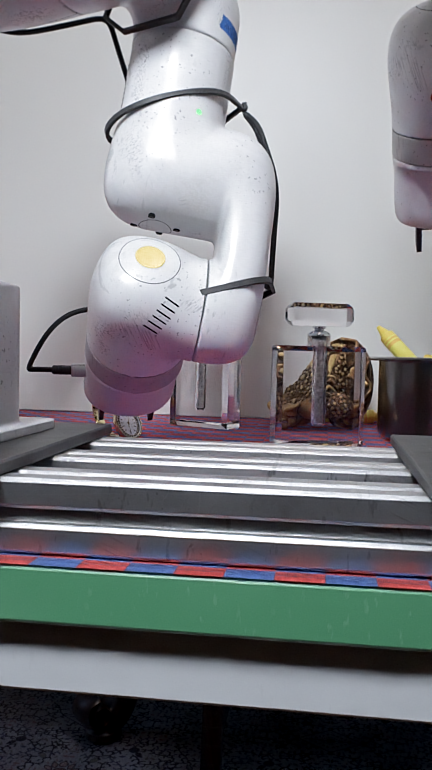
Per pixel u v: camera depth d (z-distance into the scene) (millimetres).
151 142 550
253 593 284
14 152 987
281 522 298
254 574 289
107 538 302
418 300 931
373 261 935
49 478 306
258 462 364
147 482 302
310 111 935
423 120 569
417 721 289
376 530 294
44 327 995
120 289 528
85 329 987
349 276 940
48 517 311
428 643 276
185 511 298
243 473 355
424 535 291
